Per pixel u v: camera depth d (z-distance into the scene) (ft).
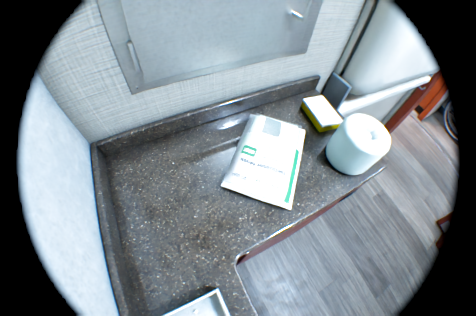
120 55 0.925
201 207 1.216
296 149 1.385
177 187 1.276
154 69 1.033
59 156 0.814
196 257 1.061
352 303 3.237
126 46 0.905
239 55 1.221
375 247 3.820
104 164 1.274
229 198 1.260
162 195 1.239
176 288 0.969
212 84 1.379
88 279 0.678
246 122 1.628
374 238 3.924
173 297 0.944
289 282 3.419
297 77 1.750
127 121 1.278
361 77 1.708
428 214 4.273
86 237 0.803
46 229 0.557
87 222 0.864
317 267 3.580
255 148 1.352
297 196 1.299
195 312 0.896
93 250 0.815
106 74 0.972
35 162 0.615
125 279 0.909
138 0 0.736
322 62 1.736
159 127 1.393
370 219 4.154
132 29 0.821
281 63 1.522
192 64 1.121
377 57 1.512
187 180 1.308
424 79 2.768
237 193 1.282
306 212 1.243
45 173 0.665
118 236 1.056
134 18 0.788
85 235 0.801
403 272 3.531
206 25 0.973
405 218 4.199
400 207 4.349
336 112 1.778
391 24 1.262
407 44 1.400
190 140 1.488
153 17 0.824
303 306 3.208
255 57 1.349
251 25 1.086
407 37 1.317
